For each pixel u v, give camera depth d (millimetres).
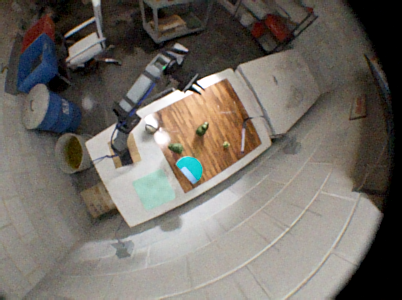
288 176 540
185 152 849
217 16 1878
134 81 1771
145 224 975
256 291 156
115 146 666
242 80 970
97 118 1737
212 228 571
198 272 342
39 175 1039
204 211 769
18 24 765
